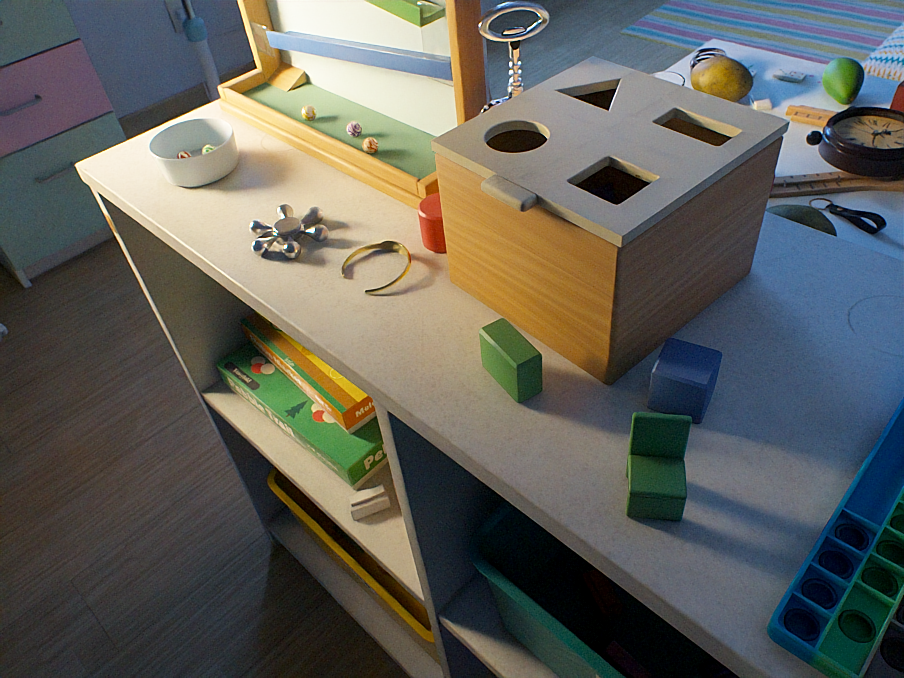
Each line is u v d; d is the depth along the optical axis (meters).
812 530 0.414
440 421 0.495
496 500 0.761
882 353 0.503
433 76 0.649
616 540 0.420
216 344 1.037
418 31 0.676
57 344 1.824
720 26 2.791
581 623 0.759
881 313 0.530
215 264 0.648
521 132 0.558
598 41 2.810
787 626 0.370
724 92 1.173
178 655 1.224
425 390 0.517
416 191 0.668
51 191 1.920
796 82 1.238
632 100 0.525
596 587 0.759
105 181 0.772
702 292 0.529
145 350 1.778
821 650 0.360
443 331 0.559
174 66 2.610
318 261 0.638
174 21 2.532
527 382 0.488
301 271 0.630
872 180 1.003
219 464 1.505
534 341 0.542
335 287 0.610
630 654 0.732
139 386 1.691
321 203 0.704
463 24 0.598
